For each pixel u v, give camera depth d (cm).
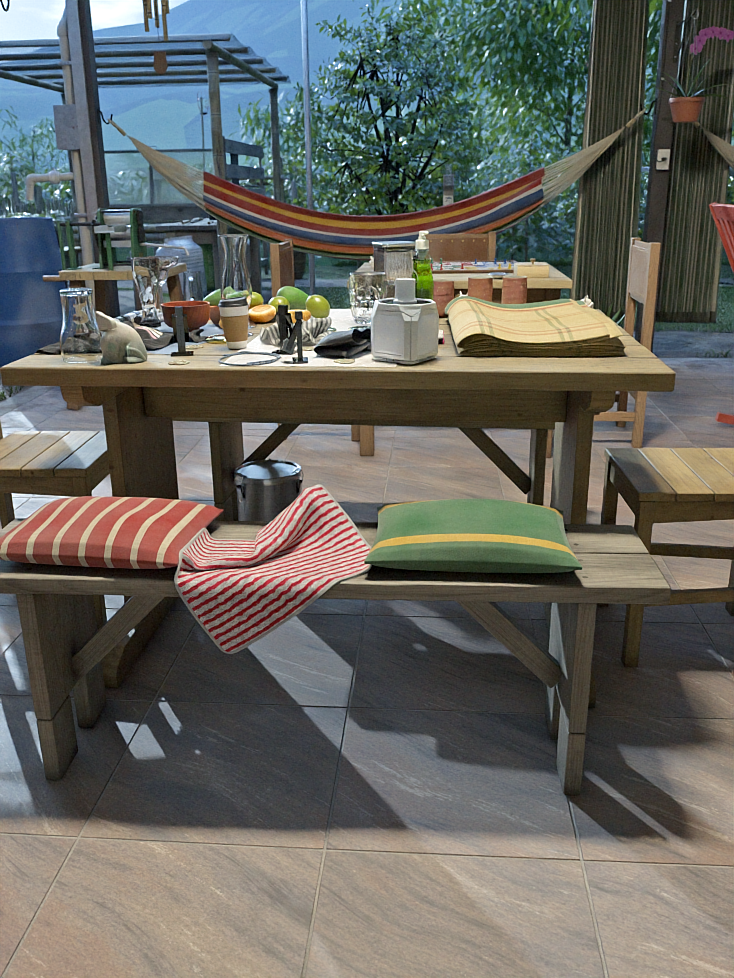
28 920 140.0
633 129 534.6
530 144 1108.2
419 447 392.8
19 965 131.7
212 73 675.0
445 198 693.6
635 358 179.4
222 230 713.5
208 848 155.3
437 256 463.3
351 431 402.6
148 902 143.5
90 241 571.5
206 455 384.8
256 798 168.0
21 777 174.6
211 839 157.5
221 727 190.4
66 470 219.1
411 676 209.4
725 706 195.6
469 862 151.4
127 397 212.1
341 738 186.1
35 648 163.7
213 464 280.6
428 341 176.5
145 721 192.8
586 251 561.6
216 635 157.3
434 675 209.7
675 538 288.9
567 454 211.7
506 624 169.9
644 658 216.0
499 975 129.4
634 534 173.8
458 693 202.1
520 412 215.2
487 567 153.9
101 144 548.7
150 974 130.1
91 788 171.2
